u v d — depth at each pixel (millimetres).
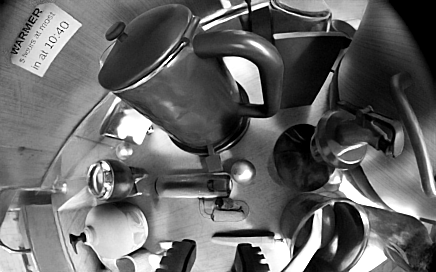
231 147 285
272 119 262
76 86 243
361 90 105
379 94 75
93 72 236
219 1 173
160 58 96
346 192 197
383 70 56
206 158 264
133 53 102
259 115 207
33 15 63
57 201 599
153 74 106
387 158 90
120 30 95
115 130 273
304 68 138
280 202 248
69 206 630
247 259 99
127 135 306
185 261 101
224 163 293
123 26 95
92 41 173
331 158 68
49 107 244
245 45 87
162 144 350
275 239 229
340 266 114
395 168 79
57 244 581
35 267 401
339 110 64
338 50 93
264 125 267
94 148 462
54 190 487
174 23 91
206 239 295
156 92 126
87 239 233
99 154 446
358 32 75
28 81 156
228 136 261
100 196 256
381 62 54
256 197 265
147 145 367
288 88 186
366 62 78
